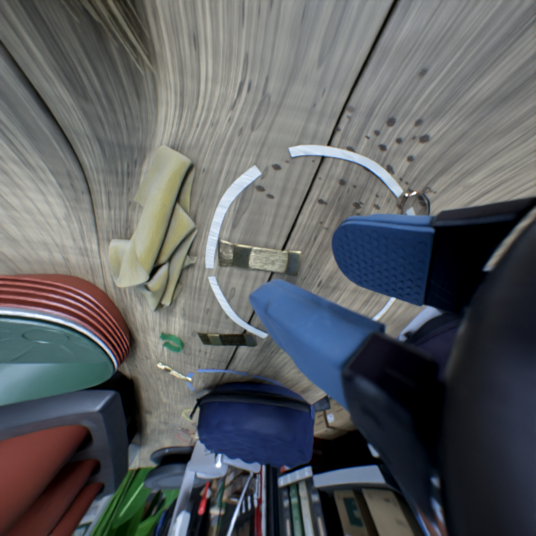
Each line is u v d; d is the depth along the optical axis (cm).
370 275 7.9
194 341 18.6
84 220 12.6
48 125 9.8
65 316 12.5
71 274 15.7
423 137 8.7
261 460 19.9
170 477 54.3
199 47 7.7
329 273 13.7
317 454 169.1
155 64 8.1
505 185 9.9
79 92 8.9
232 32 7.5
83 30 8.1
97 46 8.2
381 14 7.3
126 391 29.3
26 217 12.8
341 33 7.4
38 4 8.2
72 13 7.7
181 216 10.9
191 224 11.4
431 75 7.9
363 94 8.0
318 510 147.5
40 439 21.4
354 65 7.6
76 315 13.1
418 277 5.6
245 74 7.9
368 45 7.5
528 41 7.9
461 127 8.7
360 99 8.1
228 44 7.6
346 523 131.6
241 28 7.4
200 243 13.2
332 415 148.2
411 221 5.2
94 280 16.0
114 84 8.6
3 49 9.0
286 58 7.6
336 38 7.4
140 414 38.7
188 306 16.1
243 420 15.3
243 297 15.2
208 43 7.6
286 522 178.9
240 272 14.1
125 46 7.5
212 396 18.9
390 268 6.7
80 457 28.3
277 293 5.4
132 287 15.8
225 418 15.8
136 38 7.9
